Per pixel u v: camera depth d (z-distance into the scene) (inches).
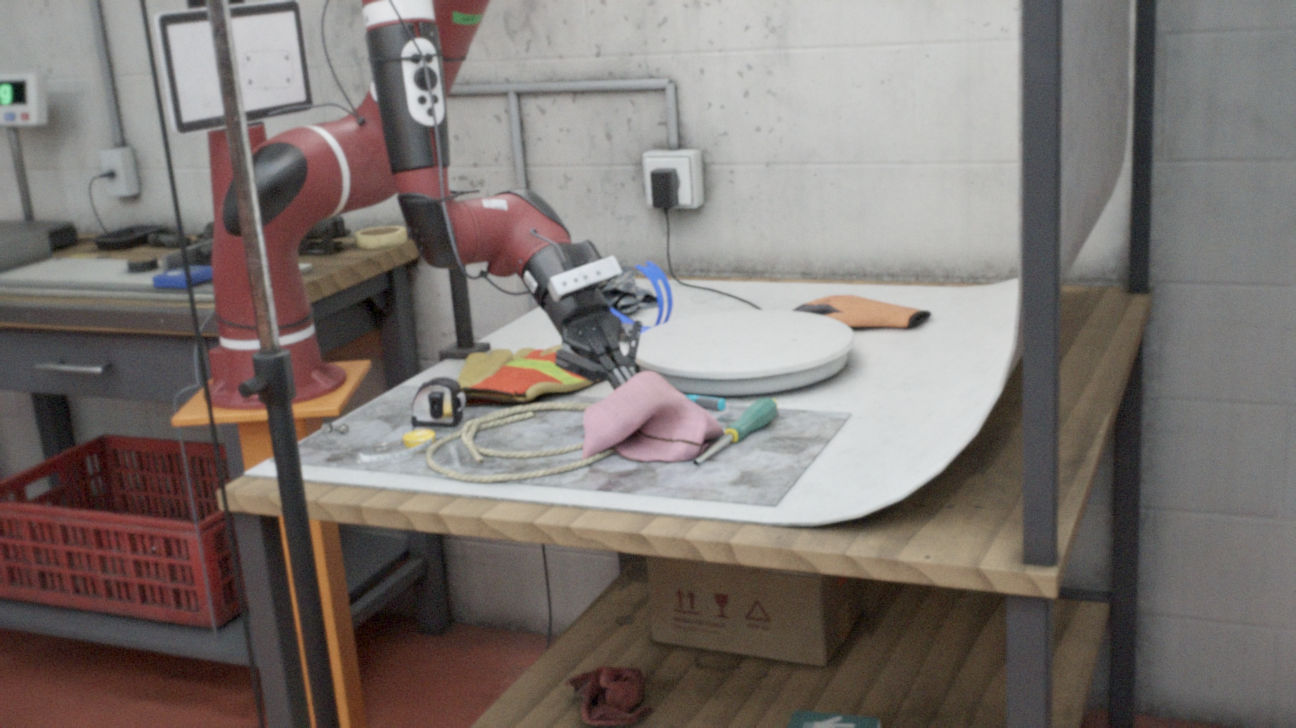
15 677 120.84
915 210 98.45
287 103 82.83
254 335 82.02
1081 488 62.31
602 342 72.50
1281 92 87.61
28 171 128.37
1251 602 97.39
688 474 66.59
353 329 112.39
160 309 96.58
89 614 113.01
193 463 130.94
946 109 95.66
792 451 68.50
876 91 97.11
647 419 68.74
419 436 73.03
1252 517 95.71
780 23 98.28
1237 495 95.67
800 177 100.92
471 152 110.46
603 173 106.69
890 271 100.39
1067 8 61.67
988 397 62.20
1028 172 51.16
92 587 112.65
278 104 82.29
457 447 72.51
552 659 94.80
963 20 93.58
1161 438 96.51
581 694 86.28
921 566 56.56
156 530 107.67
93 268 109.43
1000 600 98.25
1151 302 92.44
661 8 101.24
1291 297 90.79
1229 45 87.96
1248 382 93.30
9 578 115.75
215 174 80.86
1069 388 75.23
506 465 69.49
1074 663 89.41
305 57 83.61
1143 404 96.31
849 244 100.96
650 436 70.10
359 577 116.04
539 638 120.75
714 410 75.16
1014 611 56.03
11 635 128.66
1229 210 90.71
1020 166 52.56
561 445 71.67
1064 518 59.41
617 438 68.90
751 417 70.99
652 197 102.00
